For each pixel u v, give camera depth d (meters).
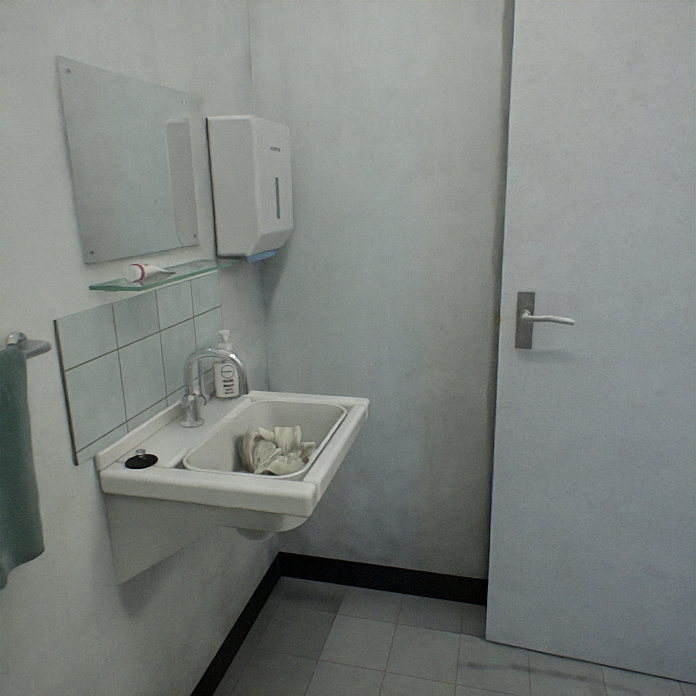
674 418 1.473
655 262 1.400
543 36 1.357
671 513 1.533
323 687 1.650
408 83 1.615
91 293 1.078
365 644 1.803
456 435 1.837
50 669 1.017
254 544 1.885
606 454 1.548
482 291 1.707
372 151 1.684
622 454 1.535
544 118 1.398
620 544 1.596
